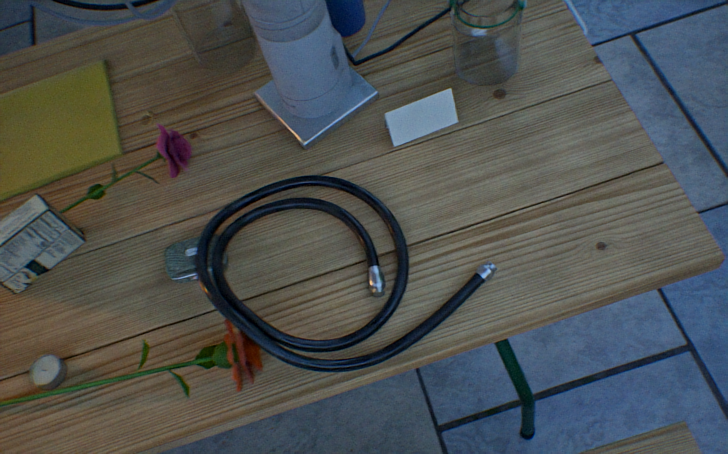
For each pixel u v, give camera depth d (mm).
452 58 960
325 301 813
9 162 991
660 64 1824
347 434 1490
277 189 886
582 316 1533
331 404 1527
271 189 884
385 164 893
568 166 849
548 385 1473
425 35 988
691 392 1420
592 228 805
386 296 804
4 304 882
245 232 877
